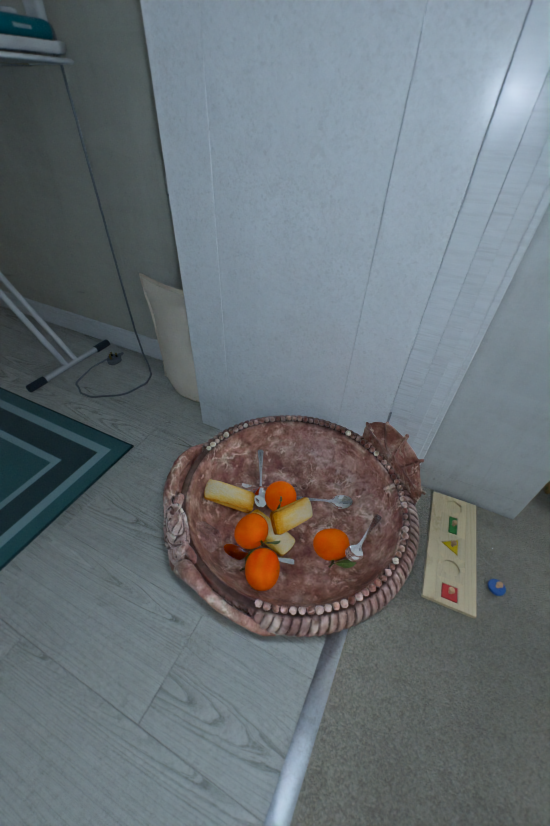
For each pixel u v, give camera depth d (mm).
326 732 601
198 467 724
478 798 549
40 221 1268
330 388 822
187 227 736
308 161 564
